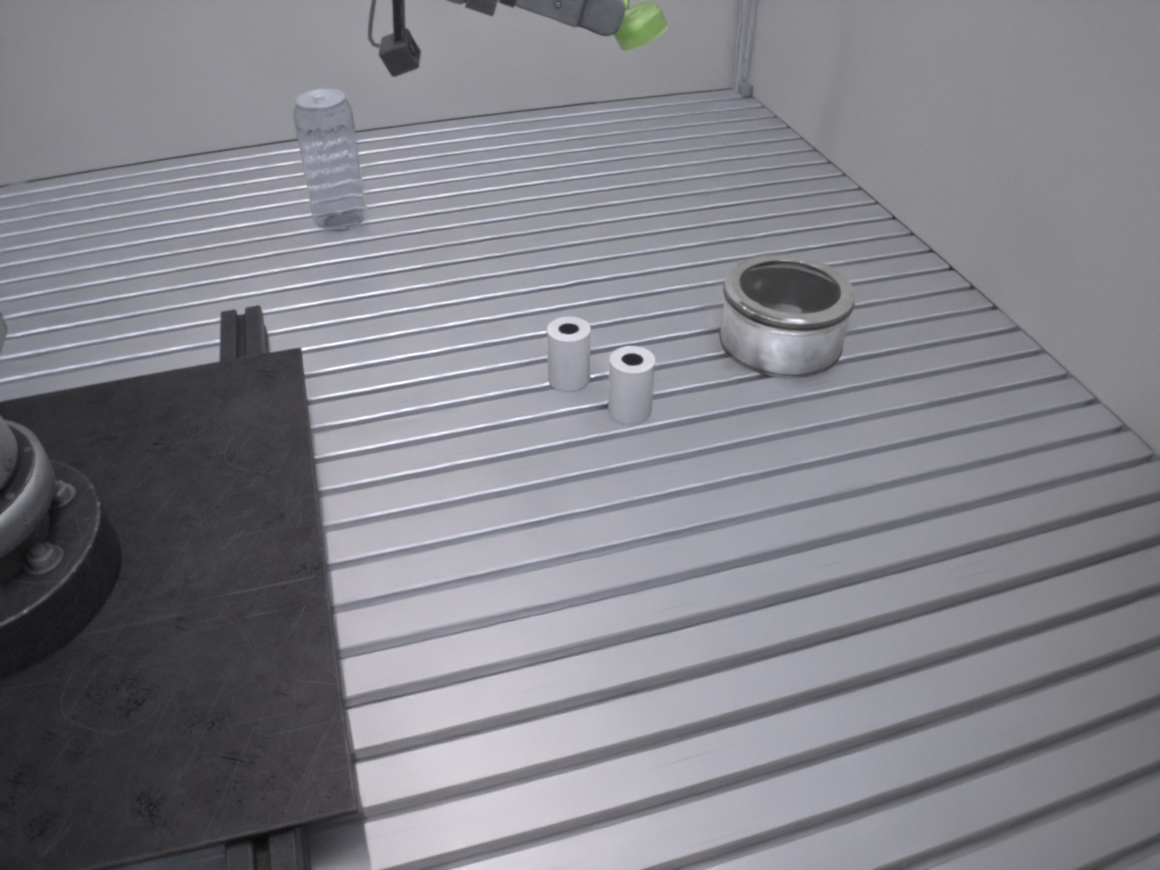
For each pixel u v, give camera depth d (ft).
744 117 4.404
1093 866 1.688
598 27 2.007
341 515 2.393
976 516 2.384
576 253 3.405
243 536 2.126
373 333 3.018
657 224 3.575
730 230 3.541
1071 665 2.024
